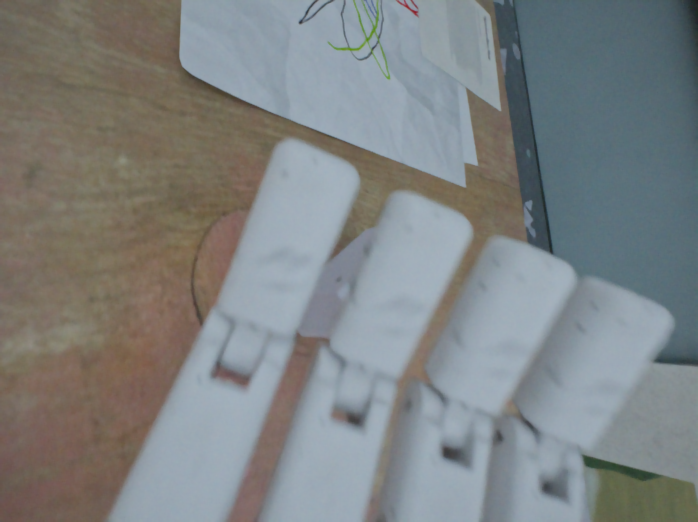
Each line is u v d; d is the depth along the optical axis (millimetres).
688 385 330
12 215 105
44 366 105
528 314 56
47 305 107
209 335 56
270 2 178
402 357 57
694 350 336
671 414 339
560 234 419
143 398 120
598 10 395
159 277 128
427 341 221
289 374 156
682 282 343
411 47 255
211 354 54
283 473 52
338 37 207
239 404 52
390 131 226
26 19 114
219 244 145
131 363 119
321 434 54
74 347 110
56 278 110
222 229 146
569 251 412
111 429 113
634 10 372
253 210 53
